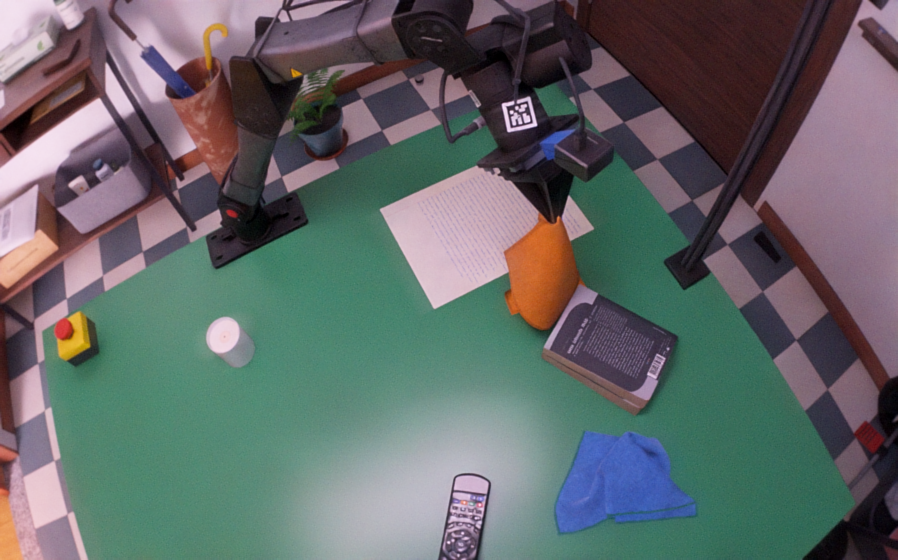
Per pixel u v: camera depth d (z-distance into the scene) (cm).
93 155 160.8
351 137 200.7
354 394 80.9
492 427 77.9
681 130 197.3
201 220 187.1
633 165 189.8
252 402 80.6
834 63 116.9
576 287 82.4
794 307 161.9
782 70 49.0
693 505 70.3
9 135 112.3
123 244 184.6
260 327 86.4
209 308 88.3
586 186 96.3
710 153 190.6
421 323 85.7
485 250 91.1
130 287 91.0
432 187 97.4
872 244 131.3
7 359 163.3
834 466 70.5
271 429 78.6
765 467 72.0
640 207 94.0
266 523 71.9
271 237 93.0
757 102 154.8
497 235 92.3
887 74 100.9
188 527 71.2
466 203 95.5
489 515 72.1
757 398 77.2
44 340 86.4
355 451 76.9
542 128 55.2
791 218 163.4
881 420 138.0
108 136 158.9
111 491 73.3
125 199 158.3
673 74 188.0
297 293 89.0
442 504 73.0
